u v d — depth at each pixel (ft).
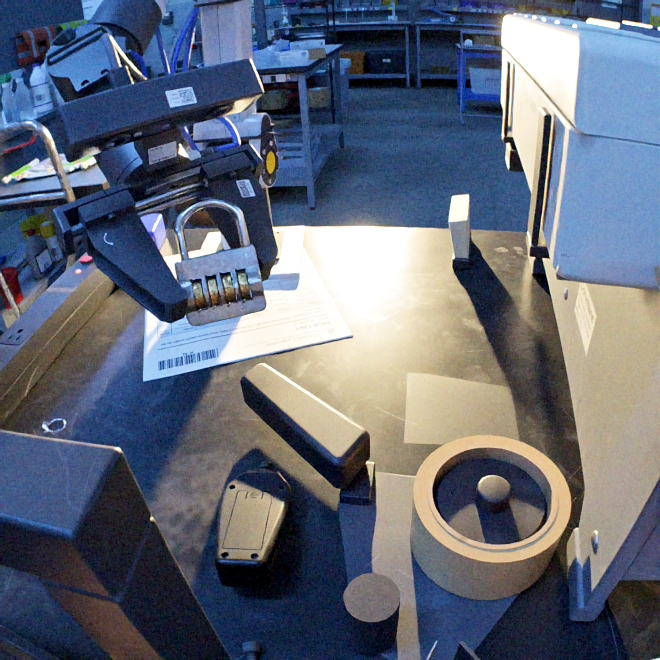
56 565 0.318
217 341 1.794
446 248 2.277
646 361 0.748
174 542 1.148
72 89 1.105
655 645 0.830
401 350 1.697
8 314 6.332
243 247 1.048
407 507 1.192
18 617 0.961
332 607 1.005
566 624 0.914
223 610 1.006
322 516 1.196
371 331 1.793
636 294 0.817
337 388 1.565
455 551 0.915
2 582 1.033
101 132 0.827
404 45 22.731
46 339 1.711
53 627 0.951
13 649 0.394
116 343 1.827
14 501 0.308
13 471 0.330
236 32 1.737
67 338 1.837
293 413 1.278
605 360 0.979
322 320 1.863
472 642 0.907
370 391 1.545
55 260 7.572
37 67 6.348
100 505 0.319
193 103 0.918
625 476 0.781
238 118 1.905
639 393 0.767
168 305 0.976
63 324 1.809
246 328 1.851
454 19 20.668
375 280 2.076
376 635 0.845
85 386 1.634
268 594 1.035
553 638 0.894
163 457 1.370
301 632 0.961
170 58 1.700
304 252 2.312
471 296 1.942
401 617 0.968
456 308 1.880
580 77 0.499
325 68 16.204
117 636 0.387
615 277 0.623
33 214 8.691
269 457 1.357
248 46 1.818
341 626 0.968
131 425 1.477
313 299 1.980
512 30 1.167
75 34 1.094
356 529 1.152
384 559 1.083
